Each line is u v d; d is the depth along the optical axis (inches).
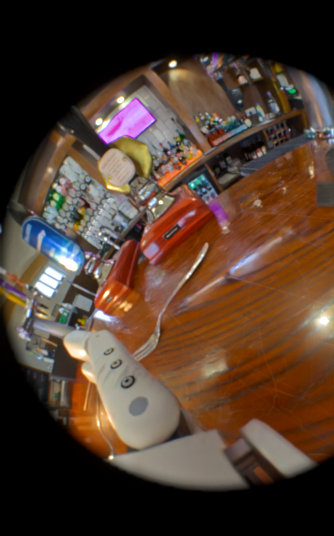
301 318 3.32
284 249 4.76
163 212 8.96
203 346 4.57
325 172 5.34
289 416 2.06
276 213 5.91
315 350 2.68
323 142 7.01
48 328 12.68
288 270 4.28
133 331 7.57
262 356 3.38
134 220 52.30
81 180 39.17
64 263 7.95
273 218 5.86
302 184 5.90
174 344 5.31
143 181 7.66
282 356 3.08
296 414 2.01
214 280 5.95
